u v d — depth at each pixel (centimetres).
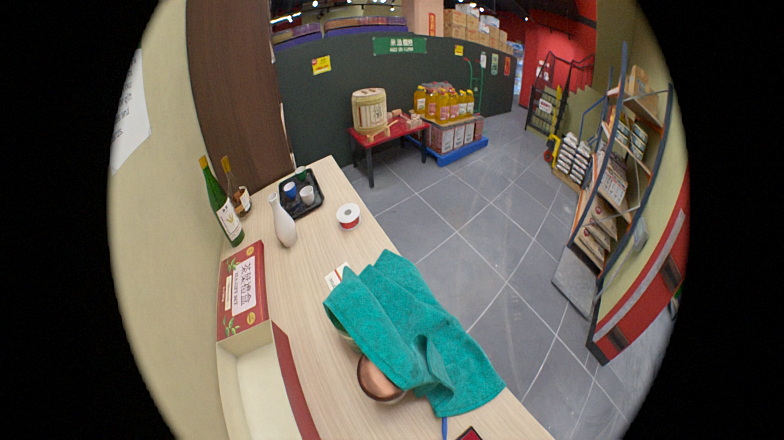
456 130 237.7
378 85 229.4
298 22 406.3
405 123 229.6
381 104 195.1
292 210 61.1
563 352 79.4
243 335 24.9
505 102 432.8
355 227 55.2
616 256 81.1
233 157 59.1
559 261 128.8
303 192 62.1
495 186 216.8
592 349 66.1
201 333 21.5
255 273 40.2
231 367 21.8
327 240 52.2
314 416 21.9
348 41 178.4
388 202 201.9
